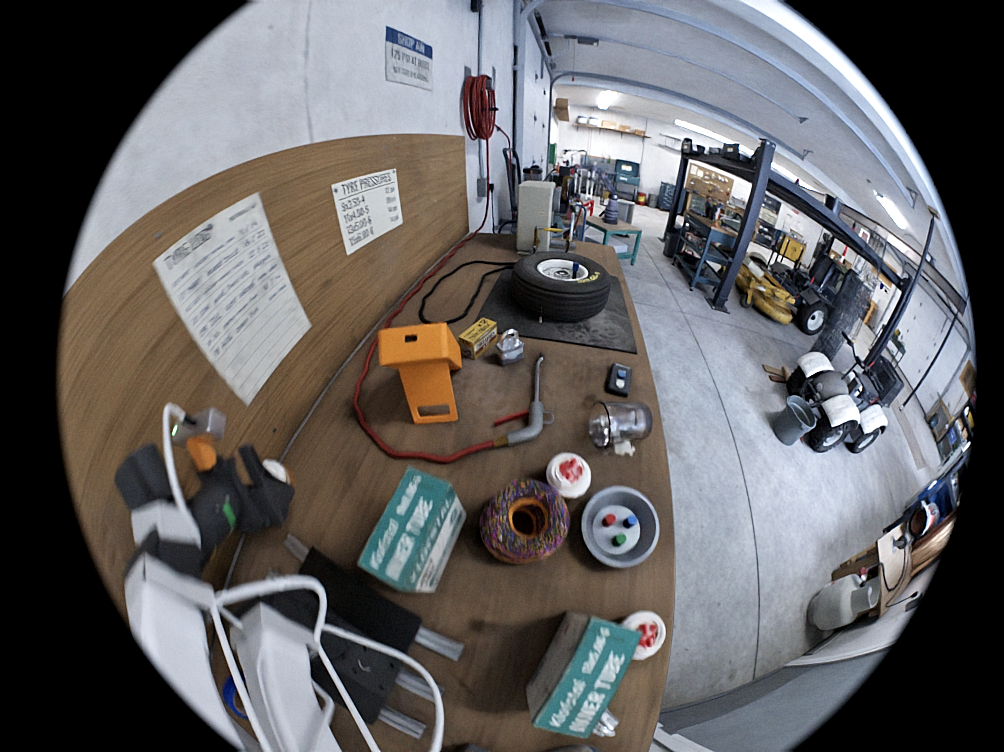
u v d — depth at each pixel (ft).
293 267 1.217
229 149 0.487
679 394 5.417
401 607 0.801
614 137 19.607
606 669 0.460
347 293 1.784
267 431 1.188
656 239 13.882
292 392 1.390
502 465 1.382
